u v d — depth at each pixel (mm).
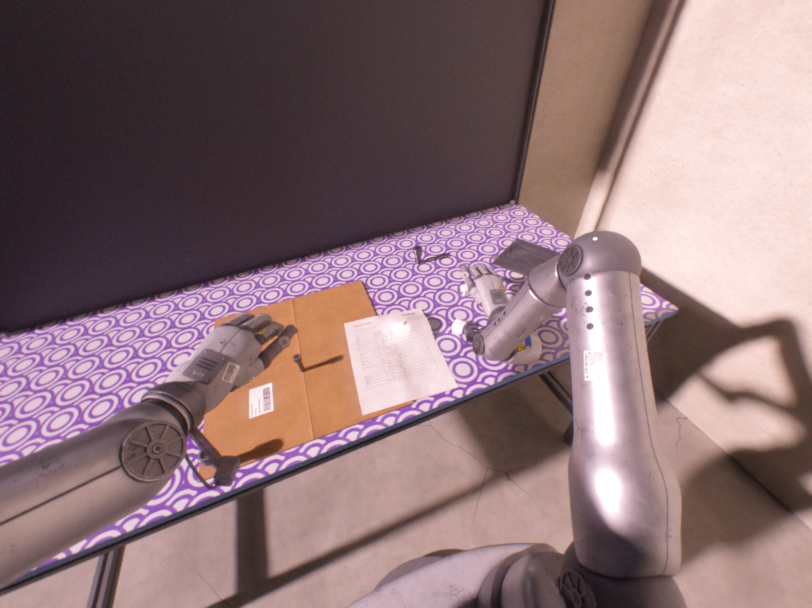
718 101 1036
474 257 1062
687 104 1115
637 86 1247
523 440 1428
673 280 1331
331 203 1047
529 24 932
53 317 953
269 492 1339
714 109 1051
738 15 940
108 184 806
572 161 1428
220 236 984
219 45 725
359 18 785
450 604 463
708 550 1113
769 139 953
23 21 608
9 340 914
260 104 818
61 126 713
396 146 1010
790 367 1059
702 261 1211
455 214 1257
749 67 949
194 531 1254
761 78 933
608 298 383
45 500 192
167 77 726
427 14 829
